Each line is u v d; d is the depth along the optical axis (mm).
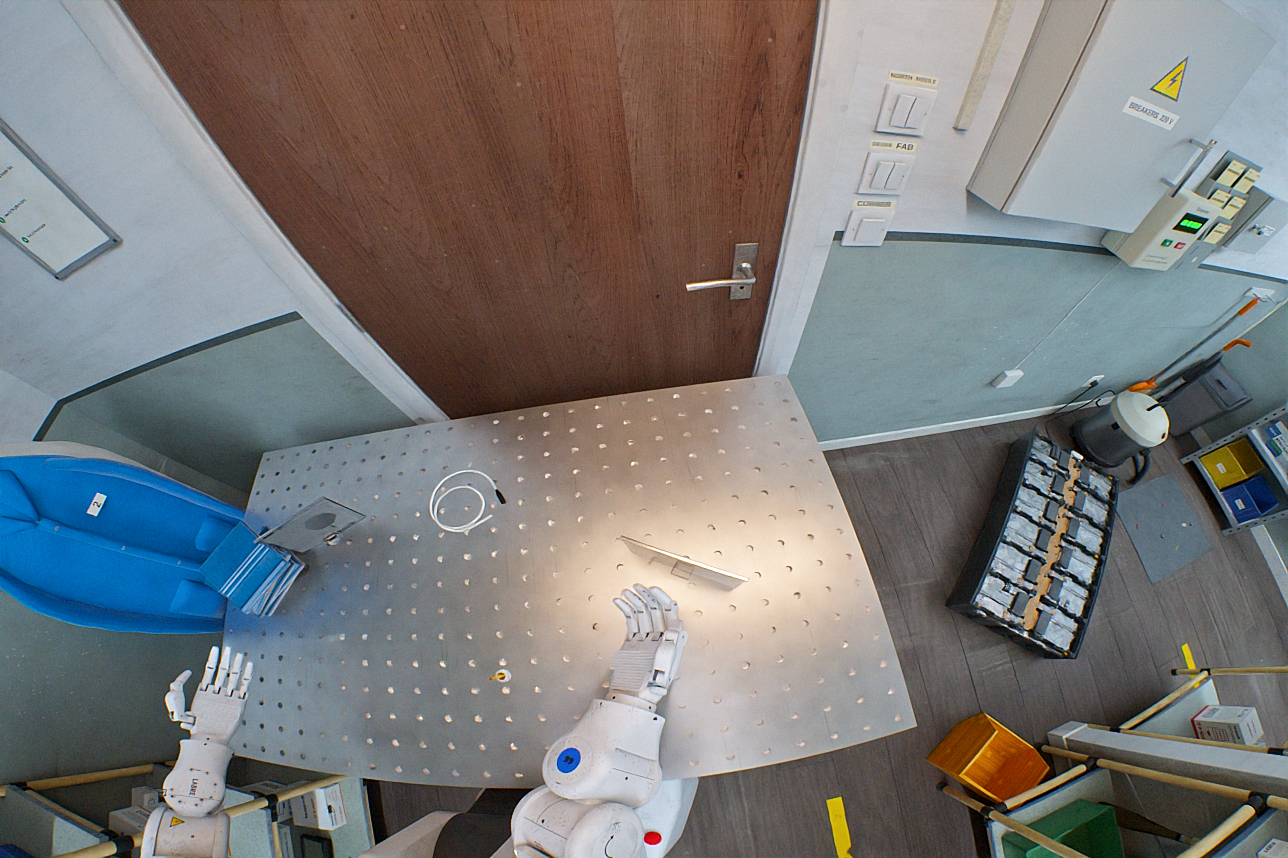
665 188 556
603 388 1044
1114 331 1032
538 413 822
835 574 616
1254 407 1133
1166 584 1121
